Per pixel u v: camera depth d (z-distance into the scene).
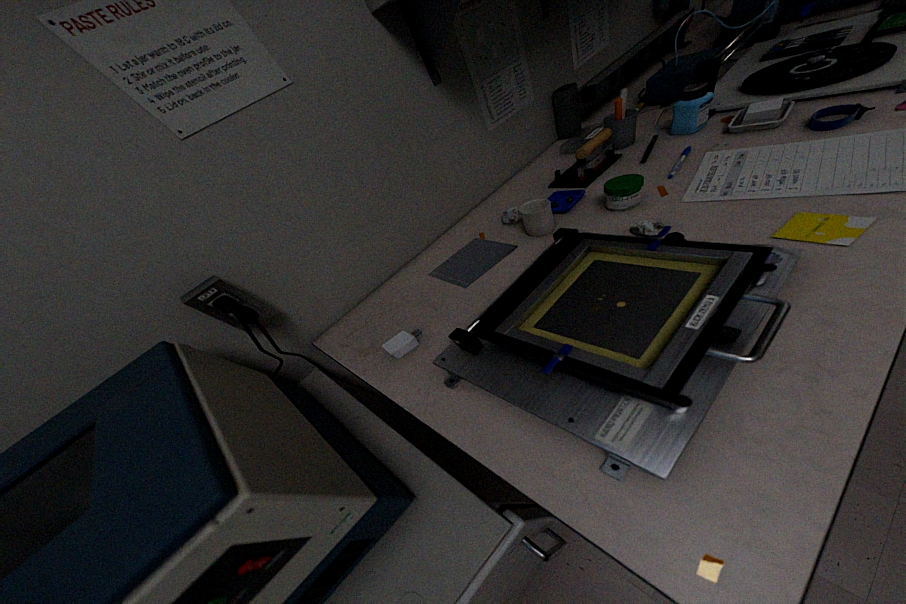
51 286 0.409
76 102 0.362
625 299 0.396
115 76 0.371
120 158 0.402
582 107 1.003
